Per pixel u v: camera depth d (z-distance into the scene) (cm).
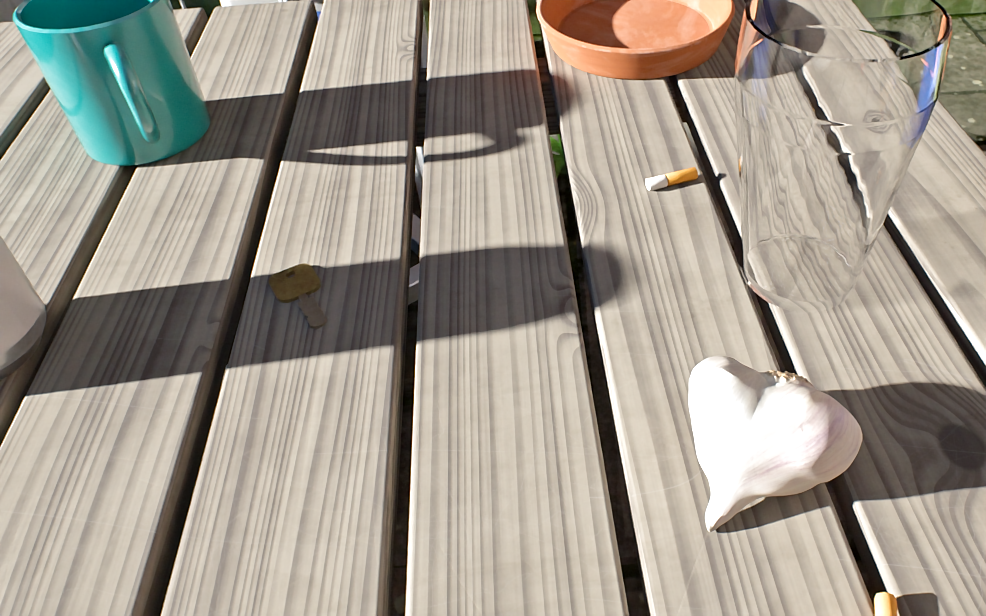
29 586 31.8
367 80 60.6
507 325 41.8
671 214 48.4
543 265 45.2
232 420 37.6
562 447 36.2
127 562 32.4
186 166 52.7
